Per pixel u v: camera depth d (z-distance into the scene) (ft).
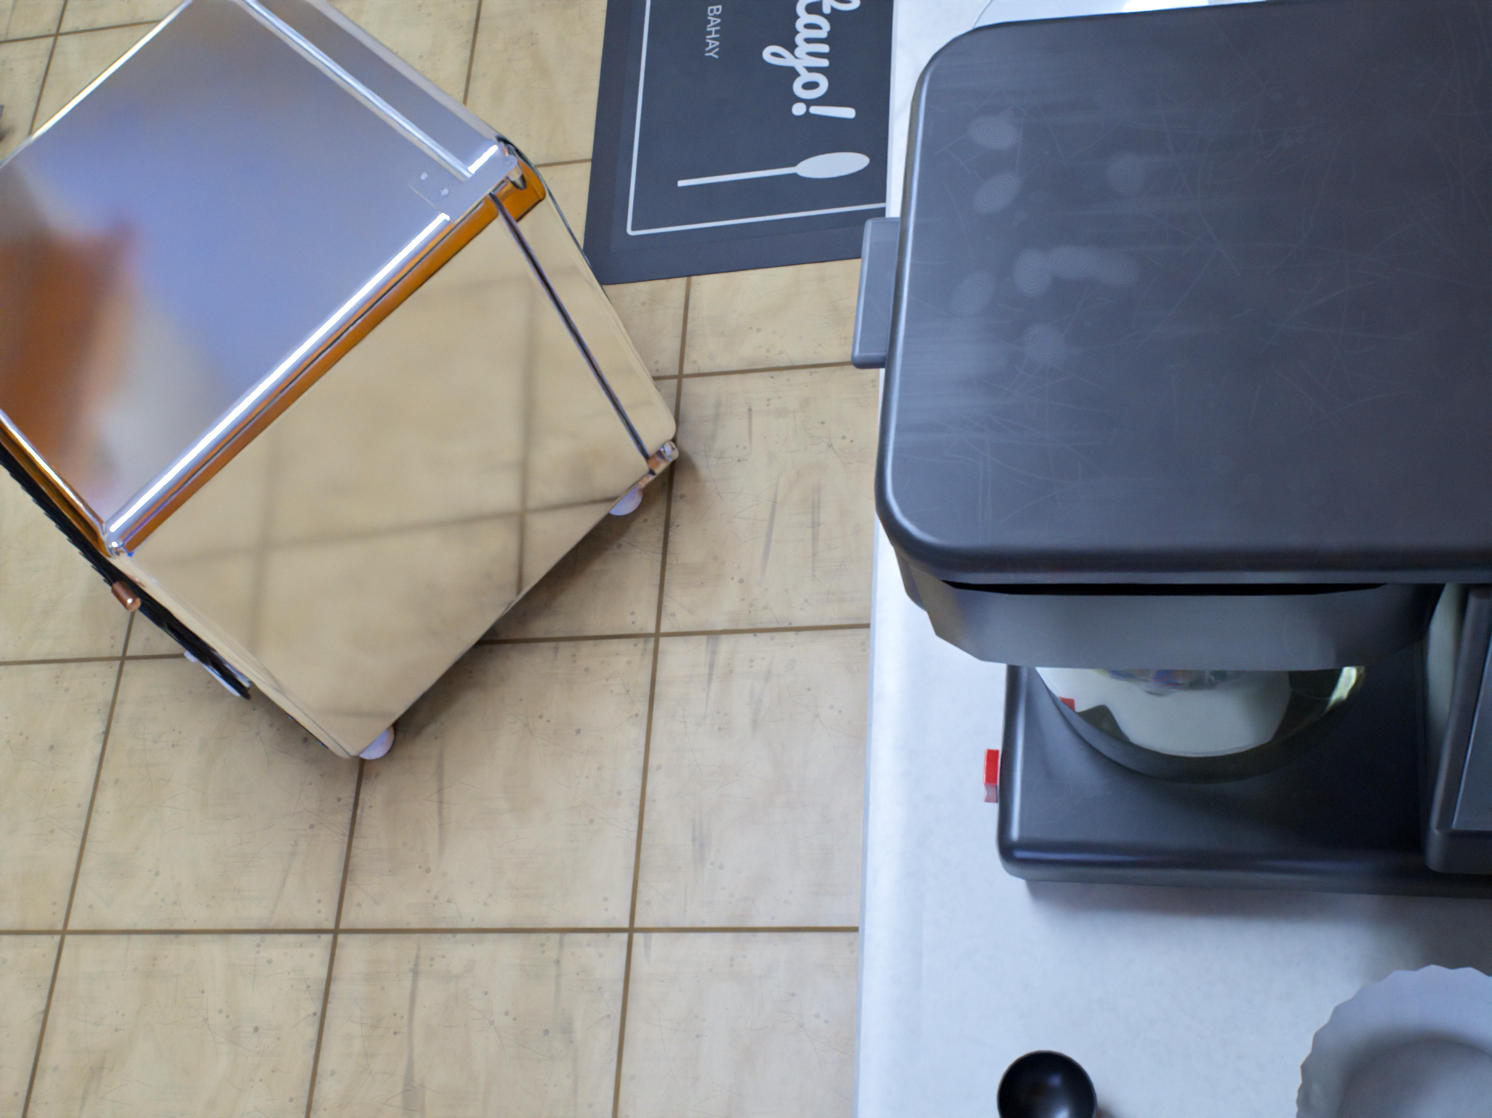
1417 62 2.014
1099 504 1.885
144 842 6.766
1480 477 1.800
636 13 7.832
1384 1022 2.453
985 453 1.941
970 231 2.061
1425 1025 2.472
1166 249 1.991
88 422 5.372
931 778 2.950
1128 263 1.995
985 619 2.016
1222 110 2.048
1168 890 2.787
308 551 5.712
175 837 6.744
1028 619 1.994
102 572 5.477
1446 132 1.969
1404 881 2.597
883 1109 2.750
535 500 6.337
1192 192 2.013
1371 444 1.842
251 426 5.271
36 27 8.759
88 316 5.545
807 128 7.358
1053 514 1.893
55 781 6.969
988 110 2.124
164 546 5.291
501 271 5.575
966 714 2.981
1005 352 1.986
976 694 2.991
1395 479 1.820
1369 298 1.909
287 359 5.294
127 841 6.785
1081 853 2.700
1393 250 1.925
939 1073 2.756
